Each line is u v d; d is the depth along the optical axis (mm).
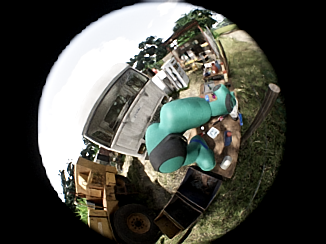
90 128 1204
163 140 146
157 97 1830
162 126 191
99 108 1308
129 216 641
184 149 143
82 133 815
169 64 1968
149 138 187
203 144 345
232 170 327
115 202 813
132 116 1445
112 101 2357
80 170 1063
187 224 315
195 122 171
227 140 370
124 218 500
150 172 2032
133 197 1866
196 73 2776
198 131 774
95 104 971
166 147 134
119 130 1279
